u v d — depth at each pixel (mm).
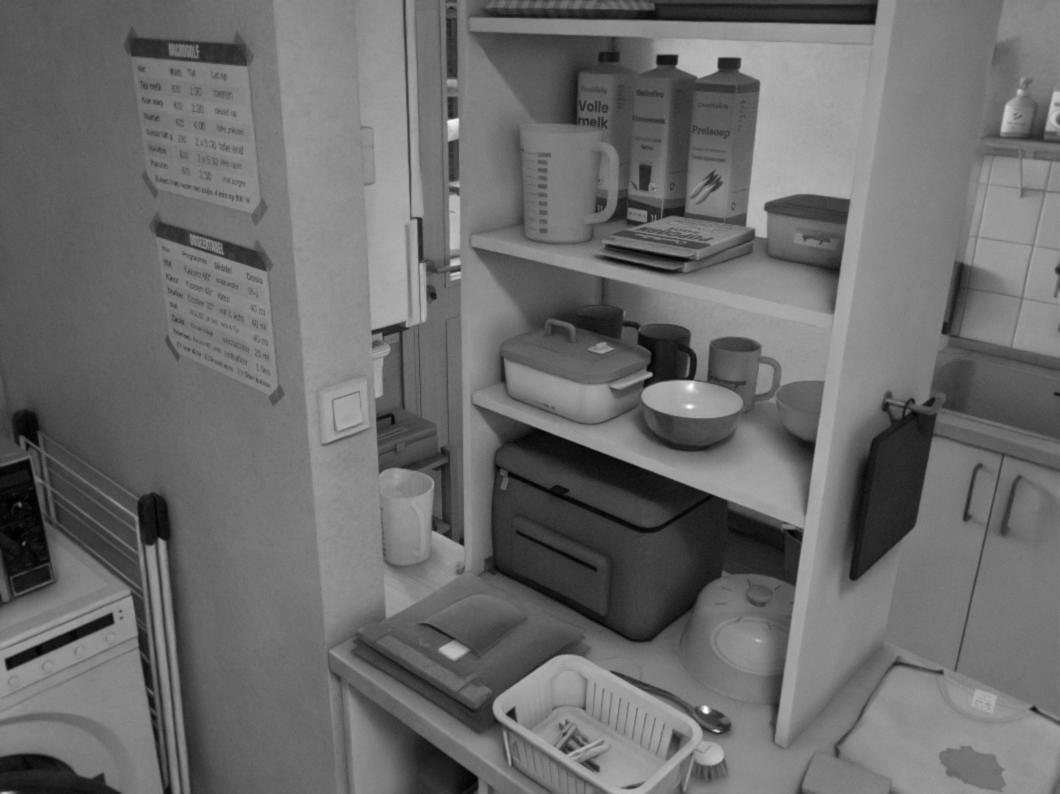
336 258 1273
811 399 1397
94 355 1752
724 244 1256
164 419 1622
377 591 1504
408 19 1556
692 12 1126
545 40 1426
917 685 1372
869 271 1049
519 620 1440
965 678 1411
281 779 1699
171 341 1520
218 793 1931
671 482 1462
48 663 1602
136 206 1479
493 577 1643
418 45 2768
